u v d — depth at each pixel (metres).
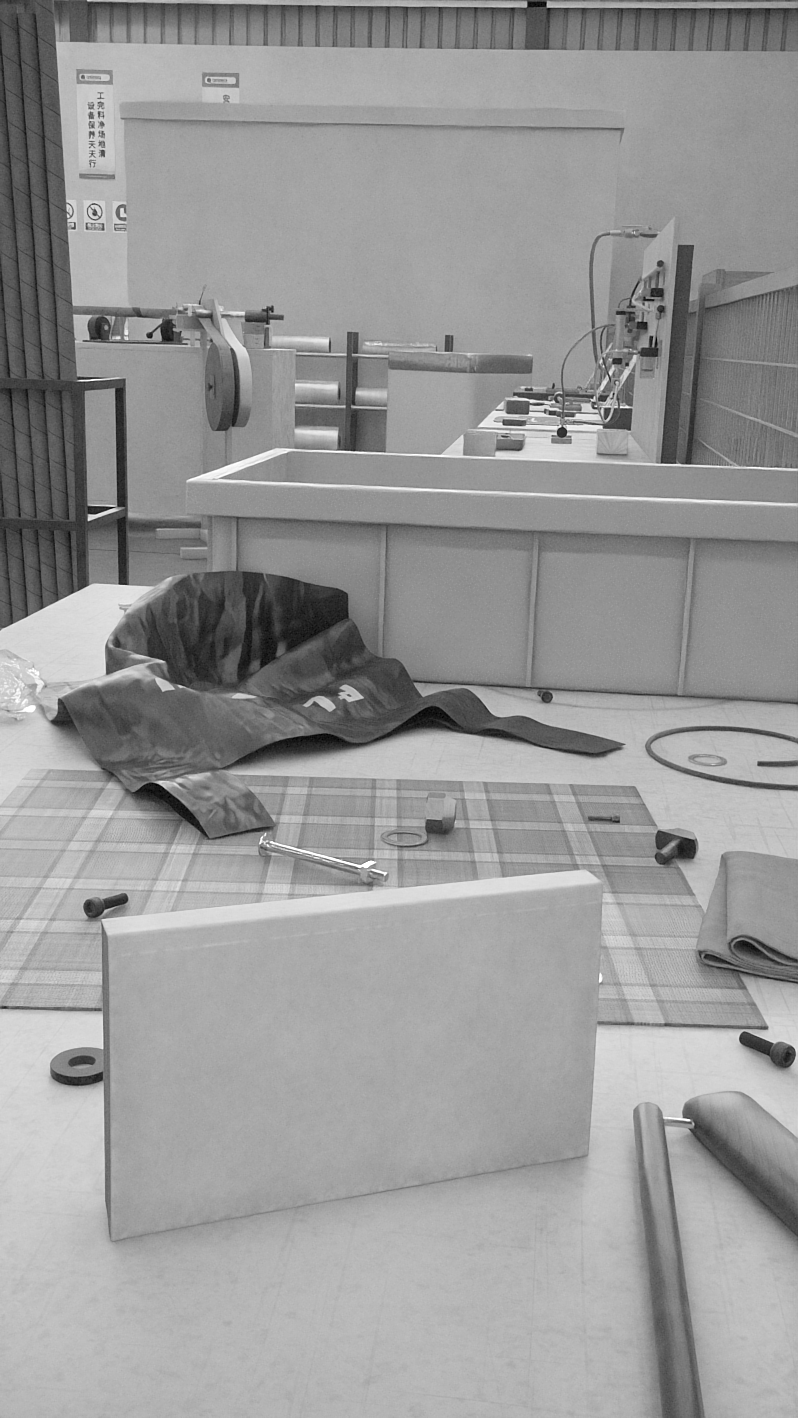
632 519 1.202
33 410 4.426
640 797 0.965
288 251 11.096
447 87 19.002
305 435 11.086
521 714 1.178
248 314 7.971
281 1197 0.498
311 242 11.062
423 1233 0.490
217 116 10.888
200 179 11.039
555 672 1.257
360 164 10.888
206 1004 0.473
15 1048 0.606
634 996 0.669
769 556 1.214
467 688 1.261
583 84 18.819
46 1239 0.481
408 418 9.868
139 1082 0.470
